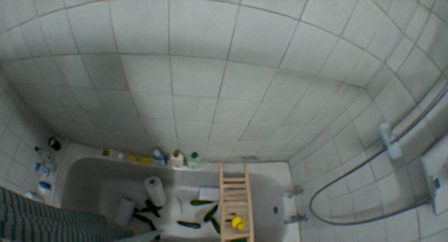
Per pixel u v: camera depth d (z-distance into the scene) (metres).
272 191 0.976
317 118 0.634
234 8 0.301
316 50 0.372
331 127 0.683
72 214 0.428
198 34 0.348
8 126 0.351
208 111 0.572
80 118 0.618
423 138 0.182
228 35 0.352
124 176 1.087
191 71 0.433
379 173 0.343
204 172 0.952
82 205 0.734
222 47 0.377
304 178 0.824
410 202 0.156
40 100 0.505
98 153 0.854
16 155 0.386
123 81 0.450
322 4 0.271
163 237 0.878
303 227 0.680
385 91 0.374
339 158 0.588
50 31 0.271
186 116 0.594
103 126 0.666
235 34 0.350
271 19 0.317
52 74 0.394
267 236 0.800
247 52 0.388
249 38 0.357
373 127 0.423
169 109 0.561
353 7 0.257
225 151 0.857
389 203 0.245
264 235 0.834
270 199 0.978
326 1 0.264
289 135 0.742
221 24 0.330
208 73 0.440
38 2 0.190
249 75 0.446
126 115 0.593
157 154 0.780
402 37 0.264
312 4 0.276
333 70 0.422
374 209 0.301
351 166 0.501
